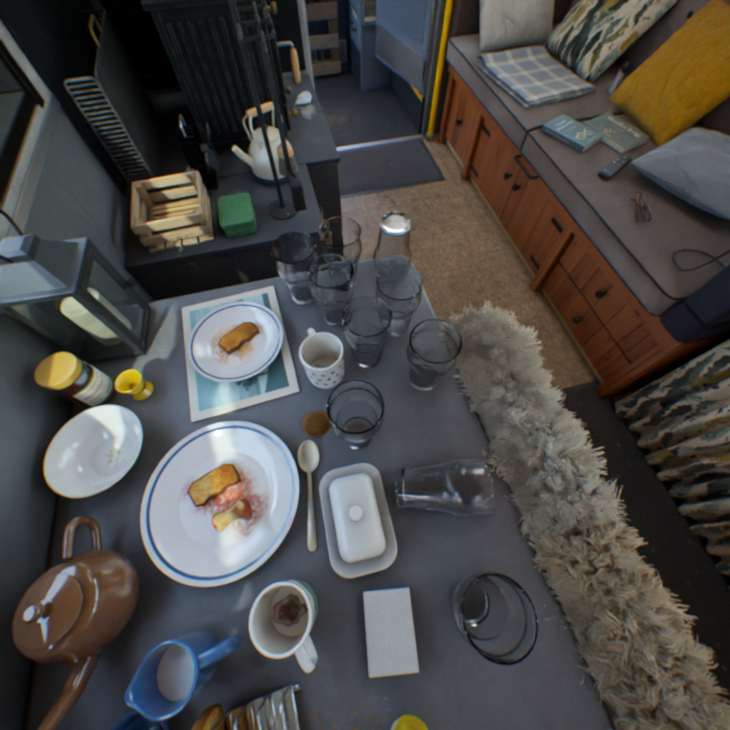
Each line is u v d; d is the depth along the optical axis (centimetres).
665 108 134.1
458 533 58.9
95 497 62.0
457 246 193.7
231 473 62.1
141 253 107.8
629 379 133.0
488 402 66.9
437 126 241.3
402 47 223.3
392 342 76.9
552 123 143.3
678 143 122.2
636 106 143.1
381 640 50.1
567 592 52.5
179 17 97.3
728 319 98.5
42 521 58.7
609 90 159.4
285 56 152.4
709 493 118.5
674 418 124.8
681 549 122.8
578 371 156.7
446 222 202.8
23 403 60.3
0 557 50.7
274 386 71.5
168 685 46.1
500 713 48.3
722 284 92.7
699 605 115.1
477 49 181.0
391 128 249.0
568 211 135.6
